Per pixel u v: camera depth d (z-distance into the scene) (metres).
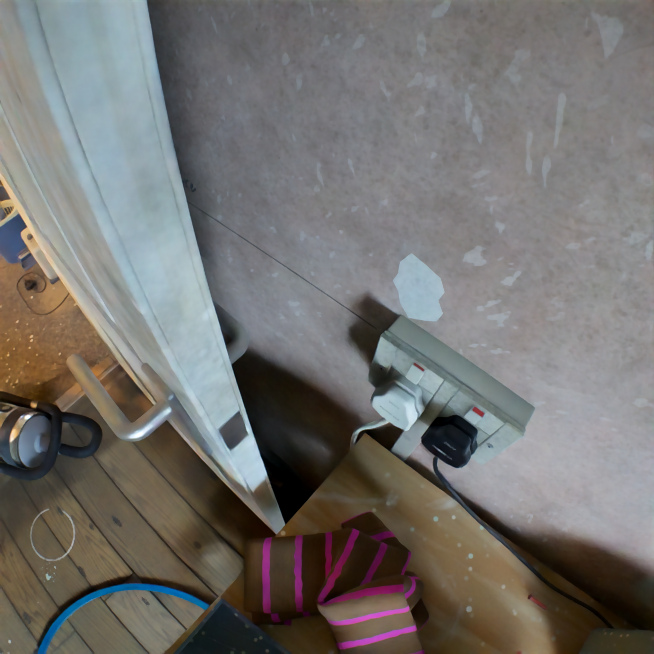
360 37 0.194
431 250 0.274
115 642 0.904
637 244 0.169
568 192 0.180
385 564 0.412
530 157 0.182
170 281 0.159
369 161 0.256
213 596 1.025
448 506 0.481
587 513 0.338
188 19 0.261
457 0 0.148
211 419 0.270
